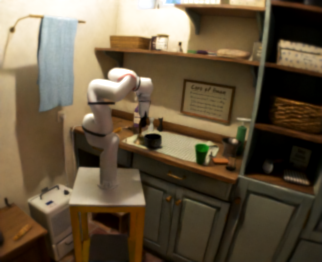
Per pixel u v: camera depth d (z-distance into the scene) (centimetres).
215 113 175.5
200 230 146.3
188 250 154.8
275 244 123.7
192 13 152.2
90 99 107.3
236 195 130.8
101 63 199.9
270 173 132.8
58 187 165.4
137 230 123.9
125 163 166.3
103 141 122.8
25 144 152.6
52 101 137.4
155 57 192.0
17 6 121.2
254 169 137.0
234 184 130.8
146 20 188.6
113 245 150.7
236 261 139.4
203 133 181.3
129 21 197.0
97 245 148.7
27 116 149.7
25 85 143.1
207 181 136.4
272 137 155.8
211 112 176.9
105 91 105.6
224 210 134.4
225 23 157.7
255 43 141.7
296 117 113.5
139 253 129.5
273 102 118.6
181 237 155.4
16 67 134.0
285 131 112.7
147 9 186.2
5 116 135.0
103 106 109.8
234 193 133.6
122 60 207.8
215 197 137.1
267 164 131.0
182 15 172.3
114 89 103.8
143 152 151.1
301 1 103.1
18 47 131.3
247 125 165.9
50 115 166.7
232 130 172.4
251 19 147.9
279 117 118.4
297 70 103.6
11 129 140.7
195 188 141.8
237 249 137.5
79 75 182.1
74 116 187.6
